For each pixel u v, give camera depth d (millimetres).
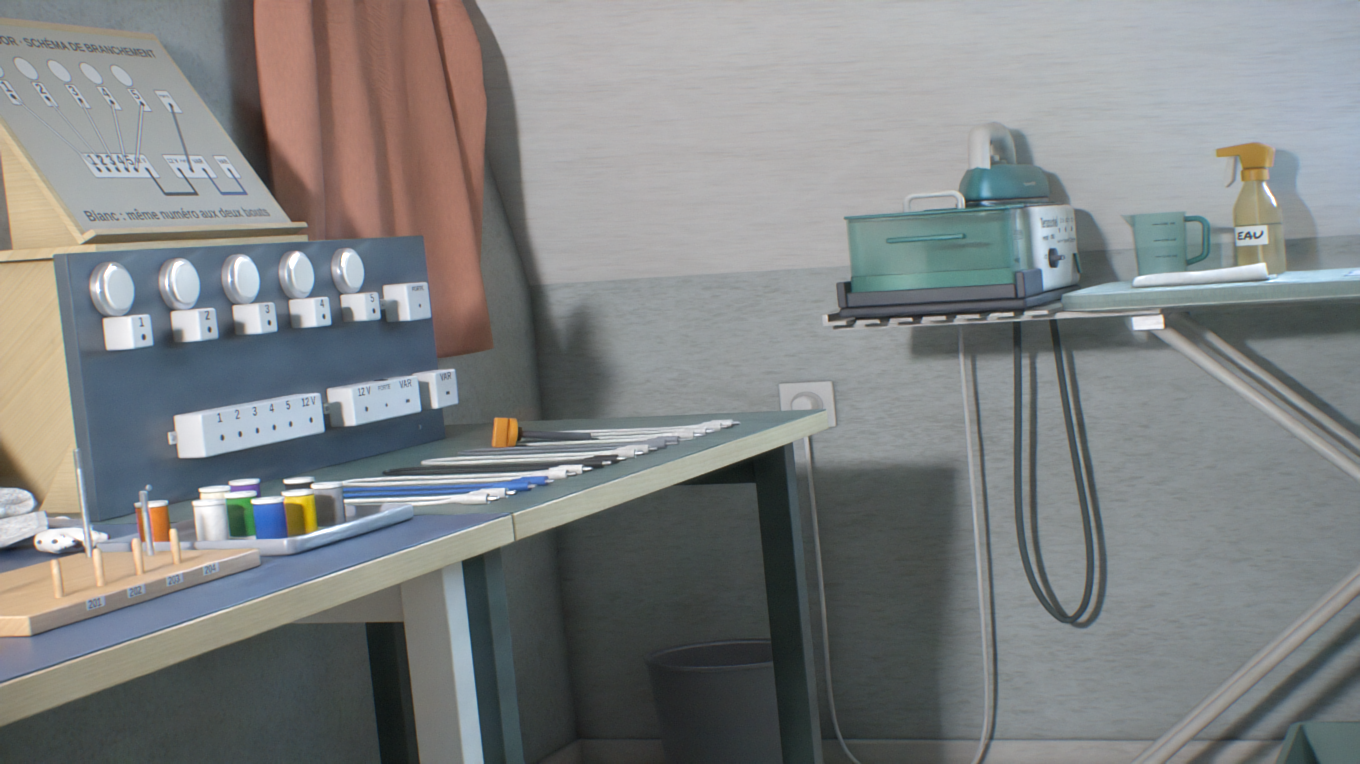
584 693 3978
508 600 3762
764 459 2981
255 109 3101
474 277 3448
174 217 2554
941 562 3766
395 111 3312
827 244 3739
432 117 3418
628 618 3938
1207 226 3386
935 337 3724
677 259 3821
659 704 3644
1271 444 3589
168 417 2342
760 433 2746
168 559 1783
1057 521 3702
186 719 2855
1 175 2574
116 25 2804
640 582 3923
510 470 2449
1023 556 3619
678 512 3888
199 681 2888
